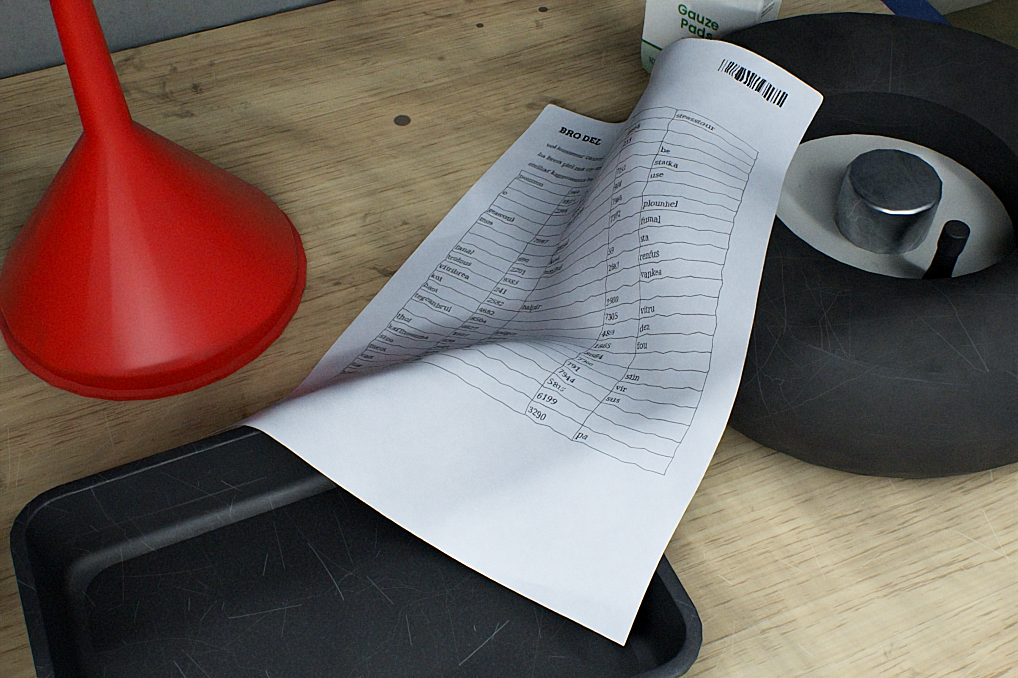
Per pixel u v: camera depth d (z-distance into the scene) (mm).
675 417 507
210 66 734
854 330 502
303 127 701
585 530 494
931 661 500
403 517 514
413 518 515
